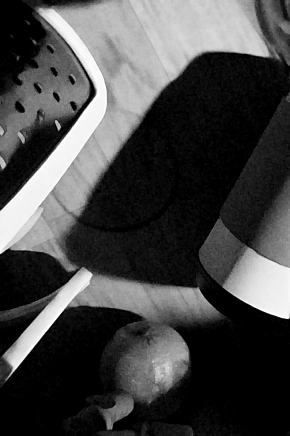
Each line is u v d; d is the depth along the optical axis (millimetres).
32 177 202
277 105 261
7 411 365
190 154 275
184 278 307
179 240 297
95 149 278
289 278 229
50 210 295
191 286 308
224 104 263
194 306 314
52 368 343
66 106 235
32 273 313
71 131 230
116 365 286
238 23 245
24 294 320
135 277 309
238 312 240
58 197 291
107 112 269
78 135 235
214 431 358
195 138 272
